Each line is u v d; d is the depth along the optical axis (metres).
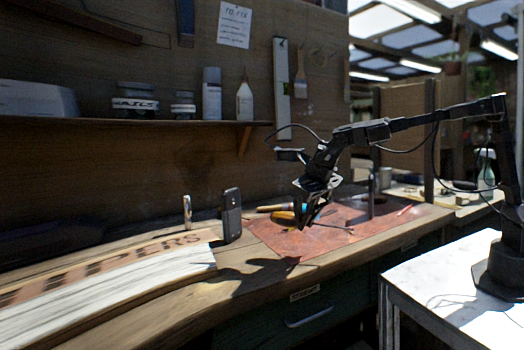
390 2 2.735
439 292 0.609
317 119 1.196
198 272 0.473
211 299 0.426
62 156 0.712
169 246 0.613
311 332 0.588
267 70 1.038
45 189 0.709
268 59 1.039
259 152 1.029
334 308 0.632
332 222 0.806
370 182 0.821
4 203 0.696
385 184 1.382
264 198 1.047
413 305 0.592
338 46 1.261
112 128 0.741
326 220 0.823
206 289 0.452
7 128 0.690
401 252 0.793
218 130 0.924
